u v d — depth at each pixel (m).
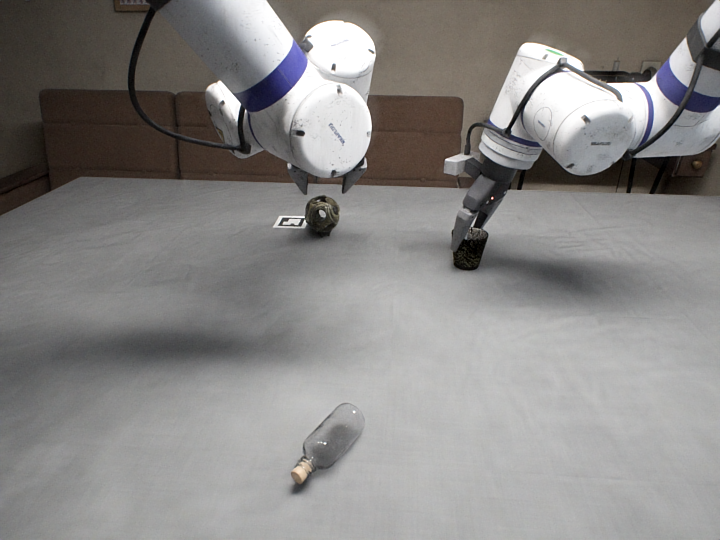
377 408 0.591
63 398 0.603
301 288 0.852
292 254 0.975
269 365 0.663
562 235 1.070
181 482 0.495
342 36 0.646
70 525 0.452
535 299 0.824
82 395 0.608
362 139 0.527
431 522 0.457
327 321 0.760
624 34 2.228
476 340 0.717
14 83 2.581
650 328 0.749
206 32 0.434
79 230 1.077
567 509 0.471
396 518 0.461
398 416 0.579
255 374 0.646
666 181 2.523
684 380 0.641
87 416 0.576
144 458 0.522
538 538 0.444
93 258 0.952
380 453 0.530
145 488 0.488
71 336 0.720
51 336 0.719
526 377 0.644
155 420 0.571
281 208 1.210
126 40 2.430
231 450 0.532
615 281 0.883
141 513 0.464
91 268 0.914
